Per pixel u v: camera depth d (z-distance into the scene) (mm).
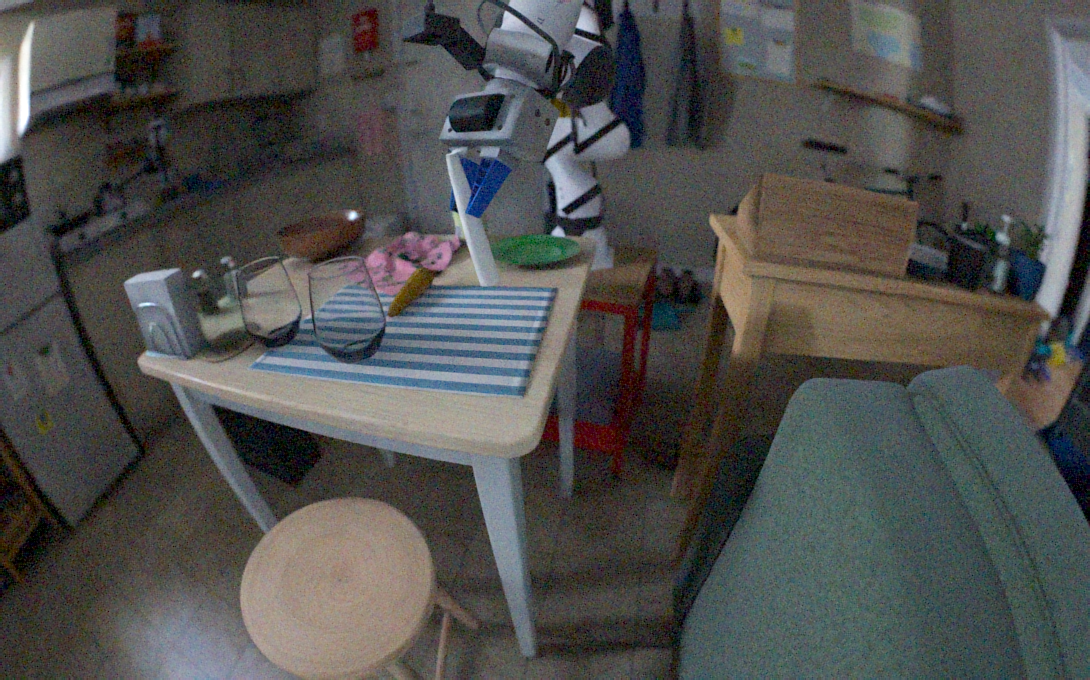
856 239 483
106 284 996
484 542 1033
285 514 1071
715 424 718
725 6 1667
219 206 1550
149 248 1192
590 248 773
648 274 1054
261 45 1715
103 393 991
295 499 1128
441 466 1282
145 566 777
